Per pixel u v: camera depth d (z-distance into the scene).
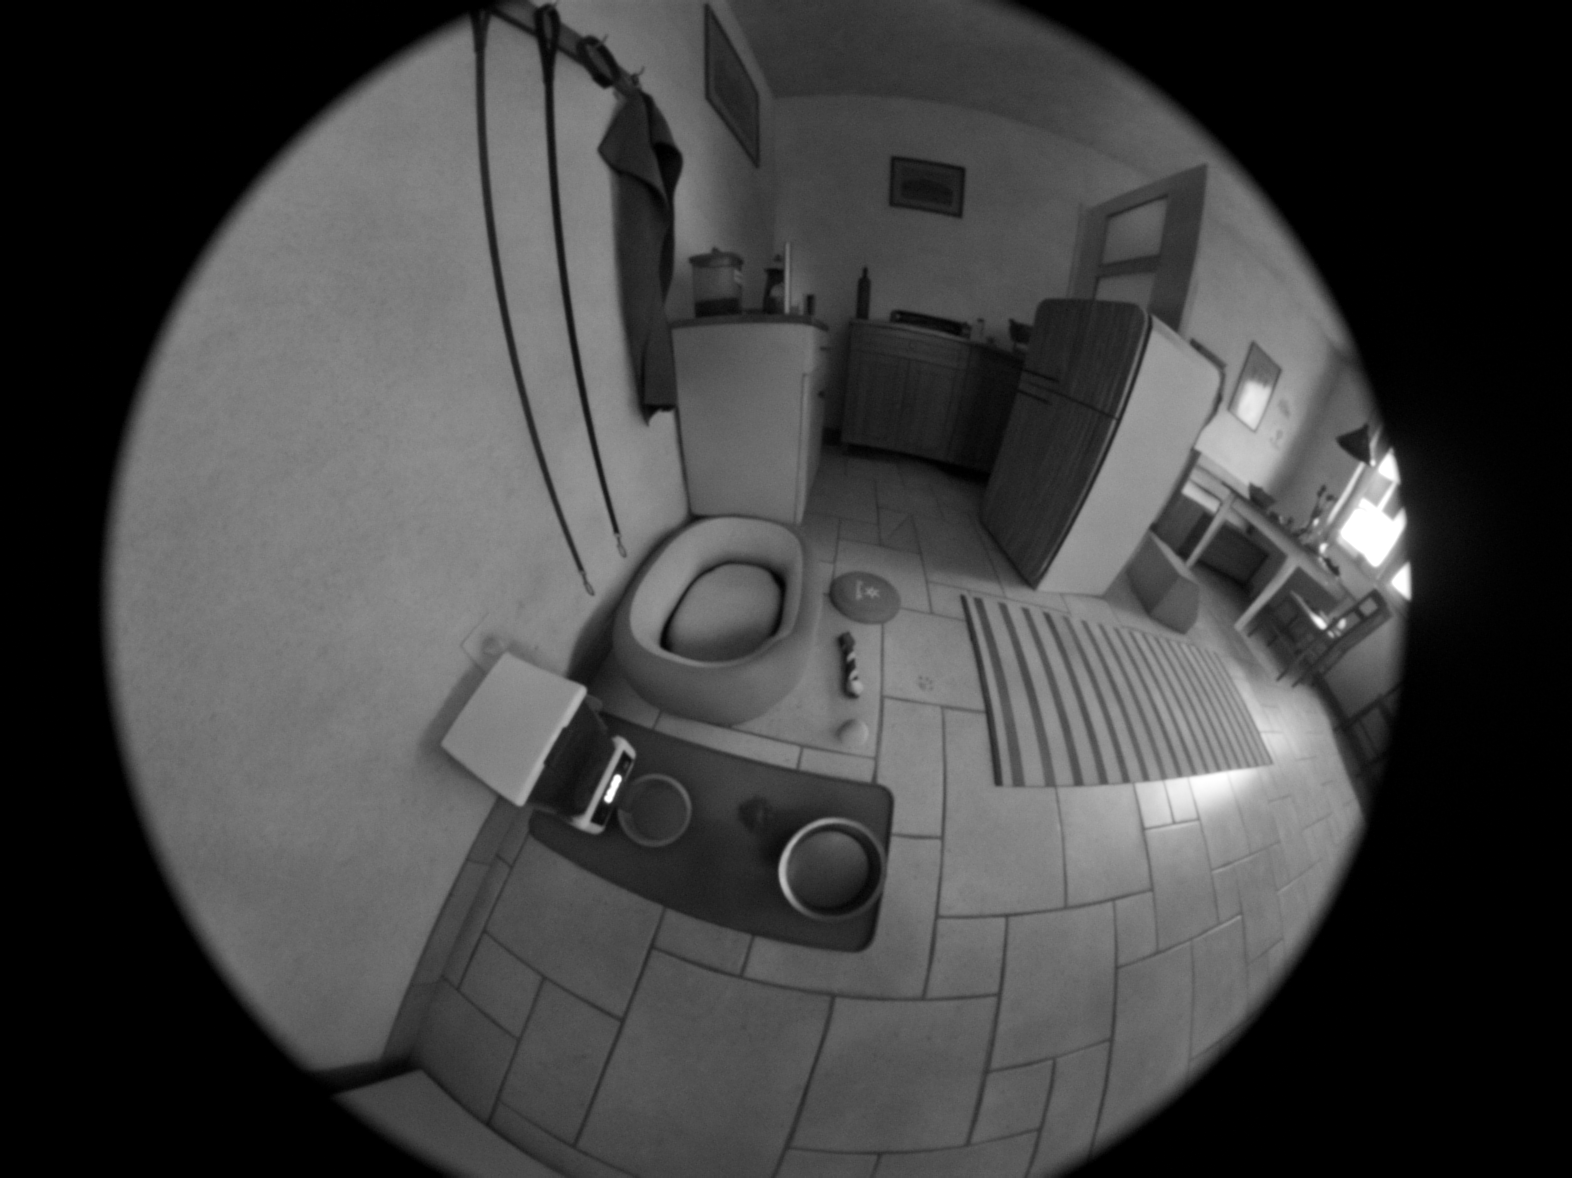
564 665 0.715
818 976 0.349
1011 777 0.584
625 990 0.316
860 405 1.698
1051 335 0.691
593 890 0.454
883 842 0.530
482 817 0.454
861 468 1.843
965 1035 0.209
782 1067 0.217
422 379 0.255
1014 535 1.139
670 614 0.977
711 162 0.559
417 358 0.235
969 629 0.934
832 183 1.000
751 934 0.411
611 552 0.836
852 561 1.180
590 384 0.588
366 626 0.258
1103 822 0.441
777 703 0.784
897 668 0.845
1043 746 0.623
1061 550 0.910
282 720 0.133
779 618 0.931
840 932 0.407
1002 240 0.937
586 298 0.470
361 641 0.251
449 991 0.212
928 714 0.739
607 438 0.704
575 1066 0.178
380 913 0.185
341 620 0.221
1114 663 0.773
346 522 0.213
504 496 0.469
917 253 1.200
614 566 0.862
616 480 0.785
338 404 0.160
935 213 0.973
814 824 0.519
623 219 0.410
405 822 0.287
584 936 0.382
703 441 1.017
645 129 0.254
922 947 0.363
